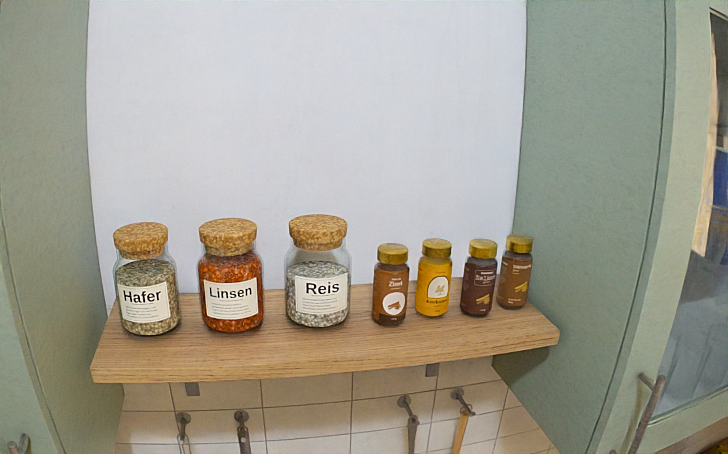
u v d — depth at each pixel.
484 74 0.751
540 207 0.749
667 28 0.441
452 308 0.739
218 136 0.699
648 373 0.575
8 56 0.348
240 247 0.618
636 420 0.604
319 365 0.609
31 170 0.436
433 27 0.712
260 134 0.711
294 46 0.681
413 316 0.715
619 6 0.512
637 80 0.508
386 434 0.925
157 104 0.664
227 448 0.862
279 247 0.771
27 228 0.426
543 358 0.748
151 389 0.793
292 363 0.601
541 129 0.729
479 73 0.749
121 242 0.579
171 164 0.696
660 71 0.466
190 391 0.805
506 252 0.722
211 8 0.637
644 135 0.510
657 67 0.470
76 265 0.591
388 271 0.660
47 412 0.428
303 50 0.686
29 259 0.429
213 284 0.614
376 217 0.789
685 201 0.499
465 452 0.990
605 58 0.560
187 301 0.728
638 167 0.527
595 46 0.575
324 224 0.651
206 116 0.686
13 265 0.387
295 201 0.754
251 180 0.730
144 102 0.659
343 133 0.737
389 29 0.700
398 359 0.631
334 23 0.682
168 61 0.648
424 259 0.701
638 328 0.541
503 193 0.823
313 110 0.717
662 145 0.484
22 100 0.398
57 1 0.453
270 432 0.869
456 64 0.737
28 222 0.429
